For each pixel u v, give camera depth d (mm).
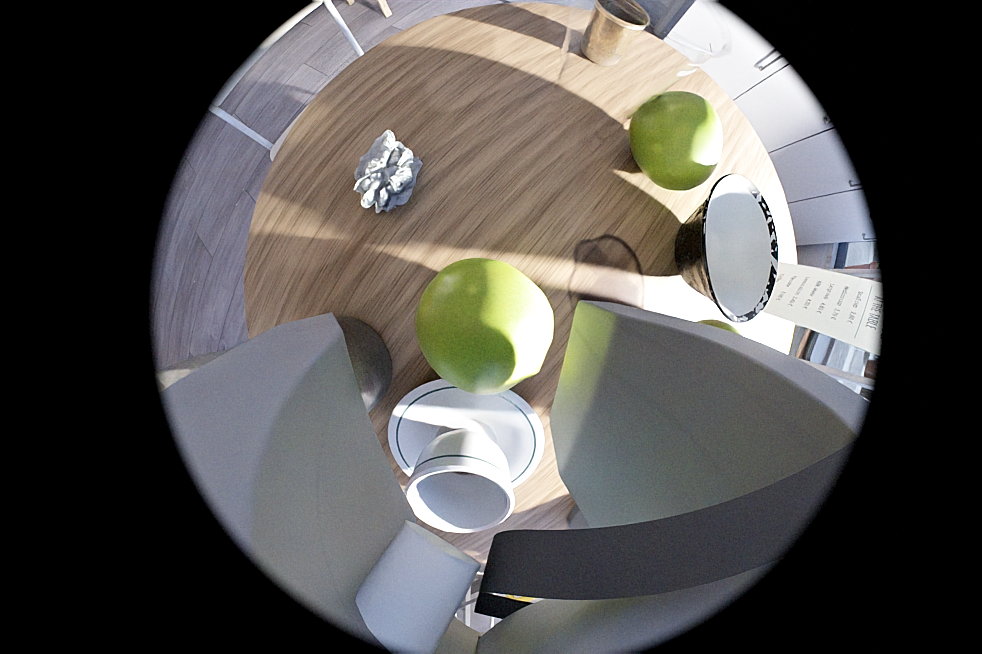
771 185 170
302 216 124
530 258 148
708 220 145
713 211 135
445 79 124
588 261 153
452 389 141
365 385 106
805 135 431
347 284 135
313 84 643
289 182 118
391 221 134
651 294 162
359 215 131
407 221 136
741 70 448
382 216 133
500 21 119
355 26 608
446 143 132
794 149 516
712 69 536
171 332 643
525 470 155
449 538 172
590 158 144
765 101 473
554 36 126
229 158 614
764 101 477
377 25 630
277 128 651
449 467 95
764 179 168
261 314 127
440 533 170
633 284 158
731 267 146
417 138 129
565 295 154
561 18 123
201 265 660
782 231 179
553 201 145
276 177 116
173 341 651
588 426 61
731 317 113
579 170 144
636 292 160
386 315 141
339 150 122
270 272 125
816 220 630
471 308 86
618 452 51
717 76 547
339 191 126
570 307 155
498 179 139
